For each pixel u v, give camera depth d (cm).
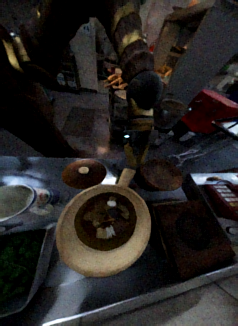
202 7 66.1
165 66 137.9
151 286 17.6
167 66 152.8
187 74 94.4
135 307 15.3
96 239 20.7
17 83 31.3
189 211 26.2
